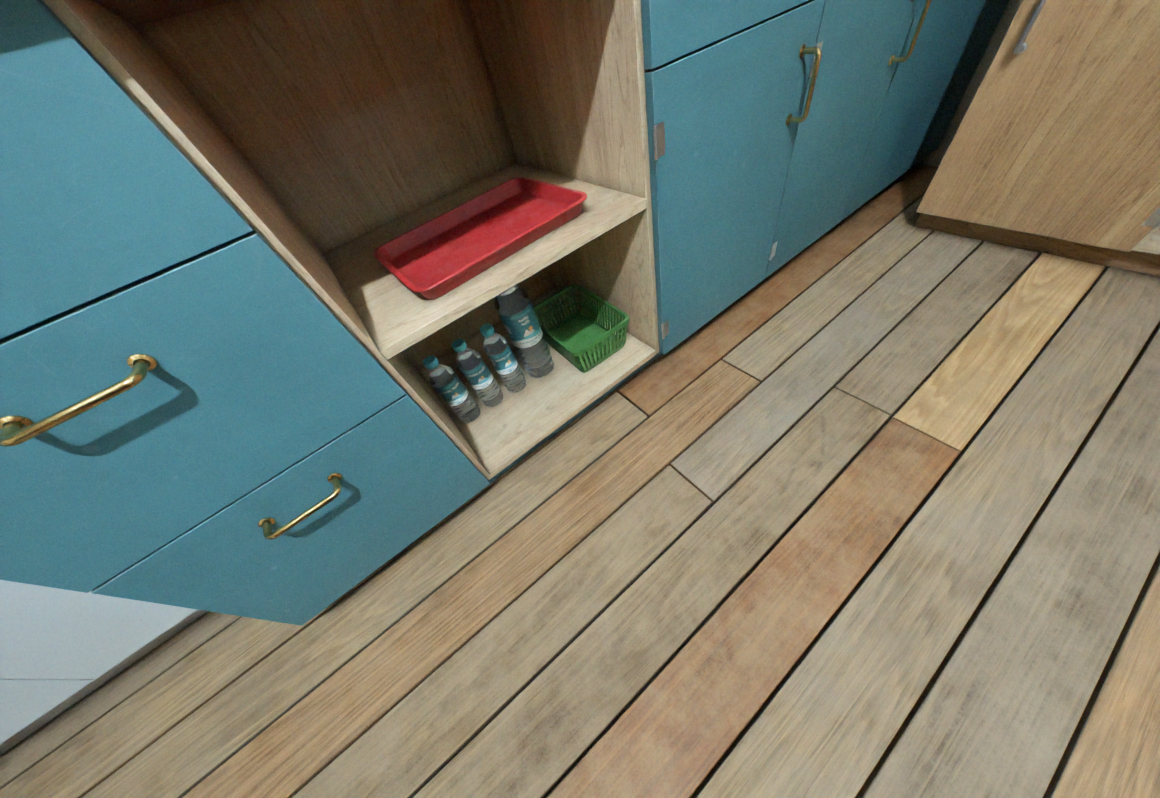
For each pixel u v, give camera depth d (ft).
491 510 3.019
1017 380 2.937
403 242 2.505
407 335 1.867
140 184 1.060
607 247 3.026
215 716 2.444
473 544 2.860
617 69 1.944
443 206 3.002
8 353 1.079
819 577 2.271
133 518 1.504
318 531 2.104
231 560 1.871
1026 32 2.799
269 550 1.975
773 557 2.391
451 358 3.945
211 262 1.237
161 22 1.910
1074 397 2.671
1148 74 2.595
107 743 2.468
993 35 4.070
